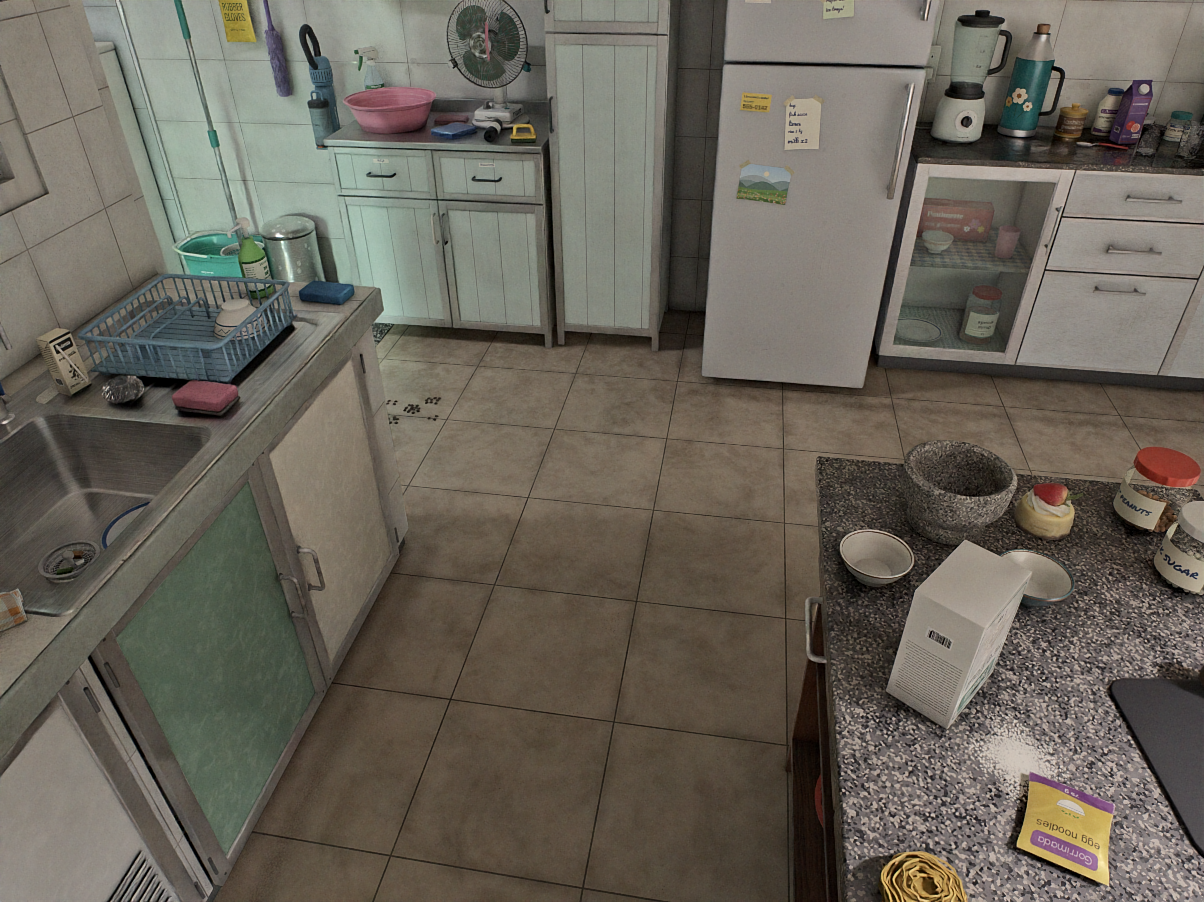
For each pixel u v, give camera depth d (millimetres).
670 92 2989
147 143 3724
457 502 2652
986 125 3075
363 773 1866
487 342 3529
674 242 3581
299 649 1829
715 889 1646
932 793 908
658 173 3007
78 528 1555
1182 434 2911
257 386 1643
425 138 3088
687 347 3471
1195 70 2893
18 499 1526
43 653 1084
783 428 2972
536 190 3079
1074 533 1252
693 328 3610
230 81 3506
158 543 1284
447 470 2792
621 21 2746
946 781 919
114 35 3467
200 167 3756
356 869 1687
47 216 1743
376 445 2126
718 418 3030
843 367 3066
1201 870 833
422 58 3320
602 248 3213
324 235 3847
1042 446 2862
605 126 2949
